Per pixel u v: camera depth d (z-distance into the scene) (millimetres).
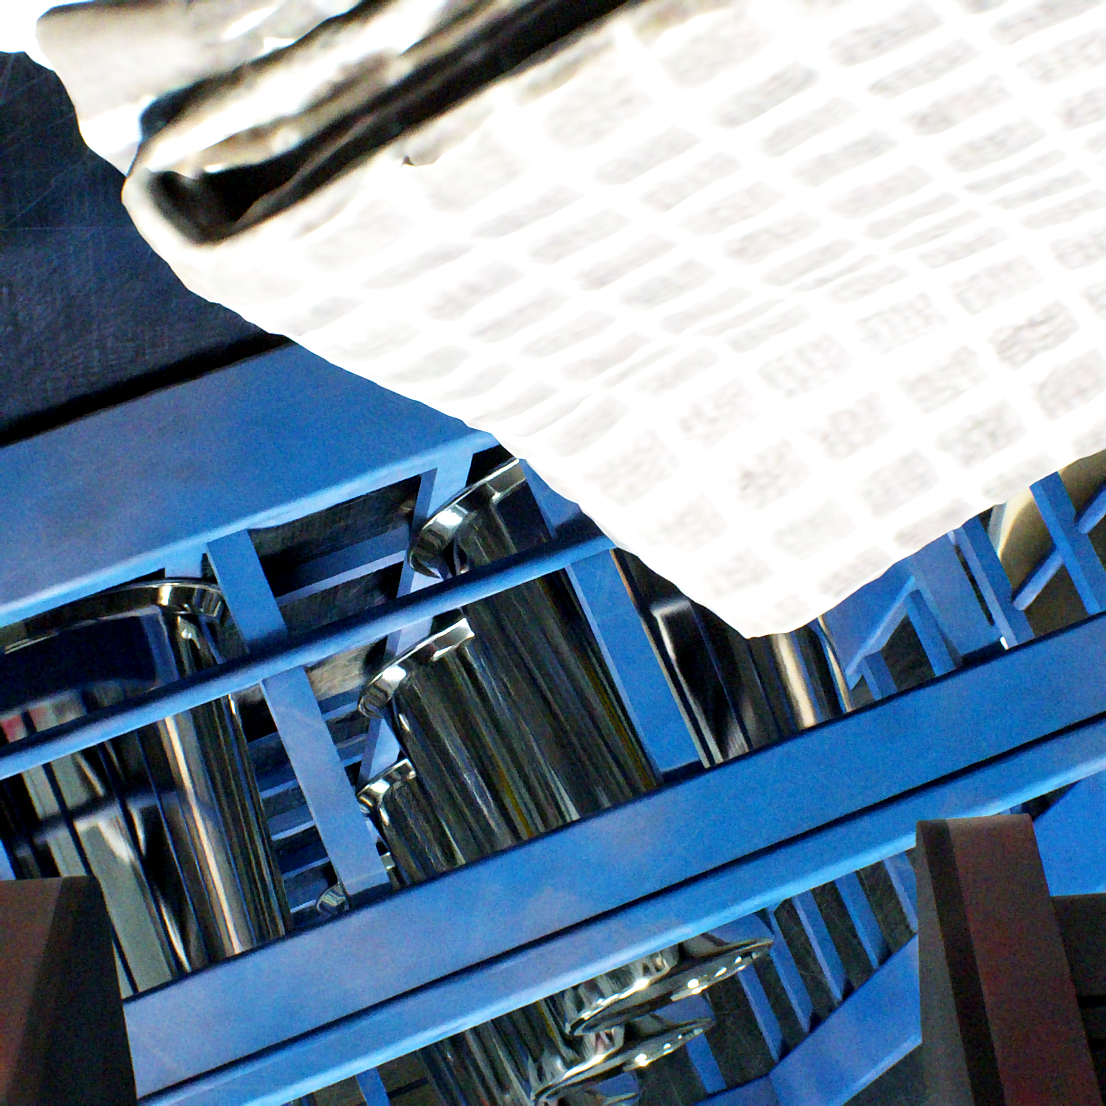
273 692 435
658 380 335
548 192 263
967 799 438
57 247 391
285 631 438
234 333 441
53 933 190
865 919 781
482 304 286
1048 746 442
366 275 268
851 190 289
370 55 260
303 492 443
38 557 436
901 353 342
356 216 257
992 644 447
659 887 430
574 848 431
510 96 252
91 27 265
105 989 198
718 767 437
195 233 262
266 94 262
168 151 264
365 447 446
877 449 353
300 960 422
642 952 428
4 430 440
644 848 432
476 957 425
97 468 441
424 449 446
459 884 428
